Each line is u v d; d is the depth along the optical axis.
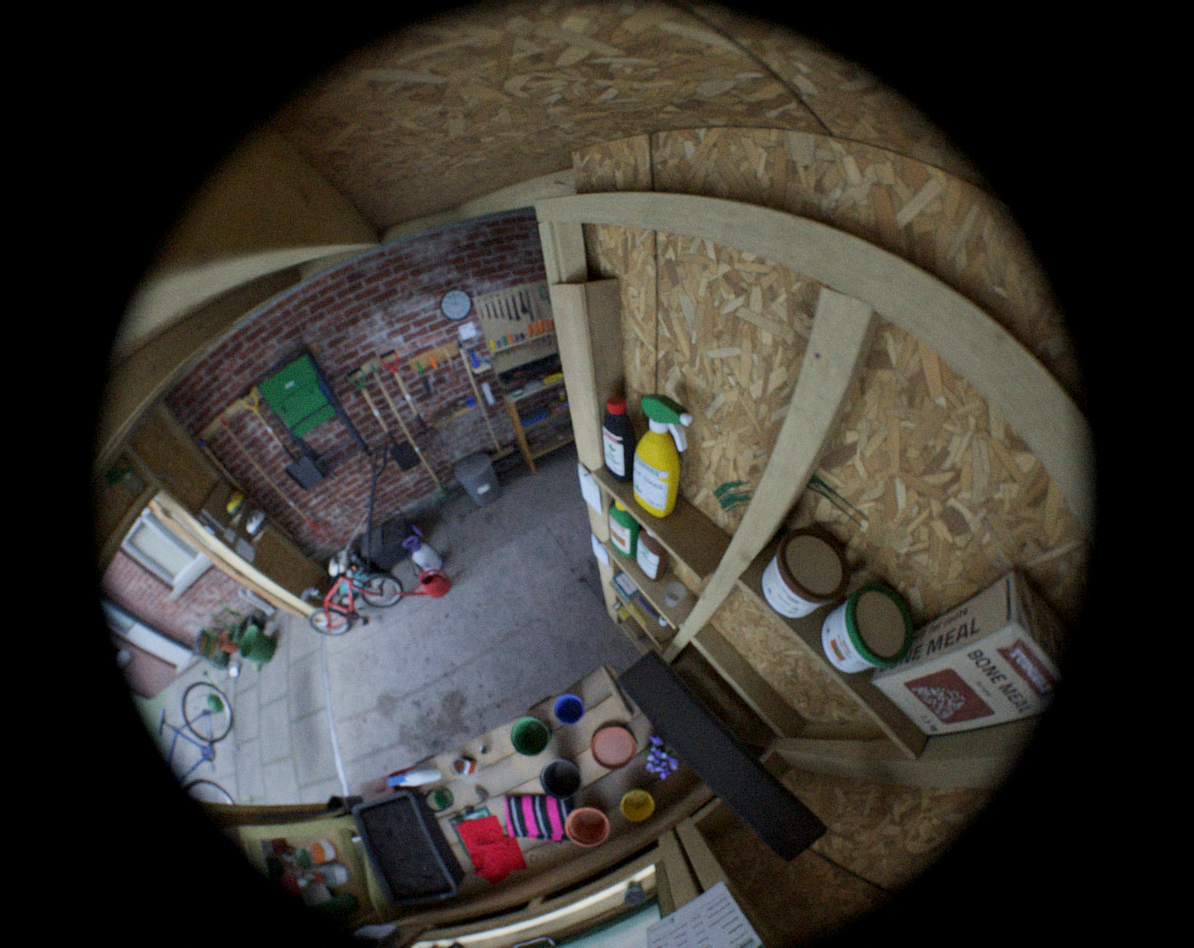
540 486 2.809
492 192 0.794
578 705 0.813
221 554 0.969
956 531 0.150
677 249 0.301
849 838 0.127
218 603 1.335
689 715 0.319
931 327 0.091
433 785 0.589
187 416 0.722
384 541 2.125
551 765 0.633
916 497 0.188
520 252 1.729
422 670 1.609
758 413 0.348
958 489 0.140
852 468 0.254
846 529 0.290
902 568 0.223
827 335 0.168
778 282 0.224
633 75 0.070
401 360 1.747
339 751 1.077
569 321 0.489
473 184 0.516
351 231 0.238
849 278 0.125
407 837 0.387
